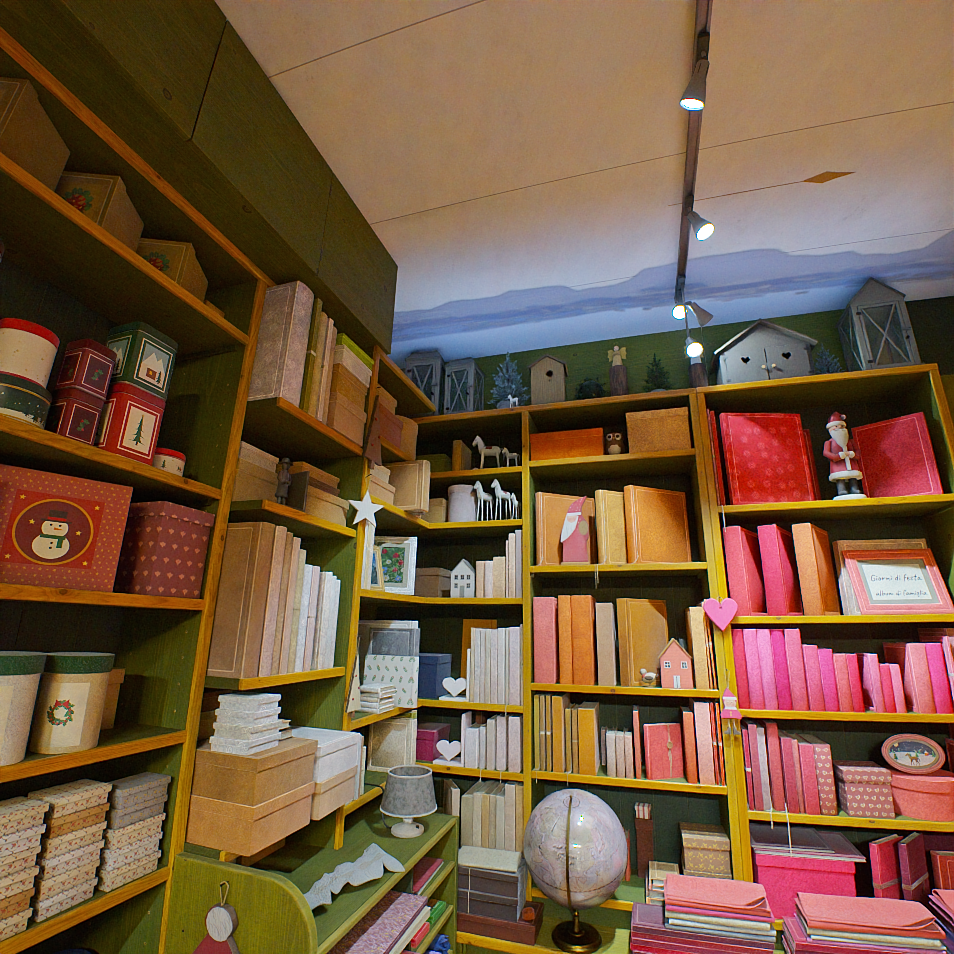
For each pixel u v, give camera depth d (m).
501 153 1.628
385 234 1.988
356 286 1.799
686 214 1.790
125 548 1.199
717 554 1.973
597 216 1.879
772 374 2.146
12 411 0.896
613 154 1.620
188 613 1.277
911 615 1.726
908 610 1.813
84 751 0.962
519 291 2.323
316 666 1.544
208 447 1.430
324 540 1.811
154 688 1.260
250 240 1.437
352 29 1.268
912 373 1.947
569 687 2.005
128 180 1.194
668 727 1.914
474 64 1.354
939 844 1.693
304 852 1.472
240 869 1.072
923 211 1.780
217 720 1.240
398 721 1.996
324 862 1.414
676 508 2.241
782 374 2.134
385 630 2.102
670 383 2.528
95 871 0.975
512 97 1.444
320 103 1.465
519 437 2.684
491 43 1.300
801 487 2.032
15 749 0.854
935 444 1.918
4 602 1.082
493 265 2.156
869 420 2.197
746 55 1.303
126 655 1.317
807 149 1.568
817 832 1.785
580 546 2.170
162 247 1.315
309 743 1.334
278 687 1.706
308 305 1.592
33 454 1.007
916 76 1.320
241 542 1.349
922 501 1.810
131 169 1.164
